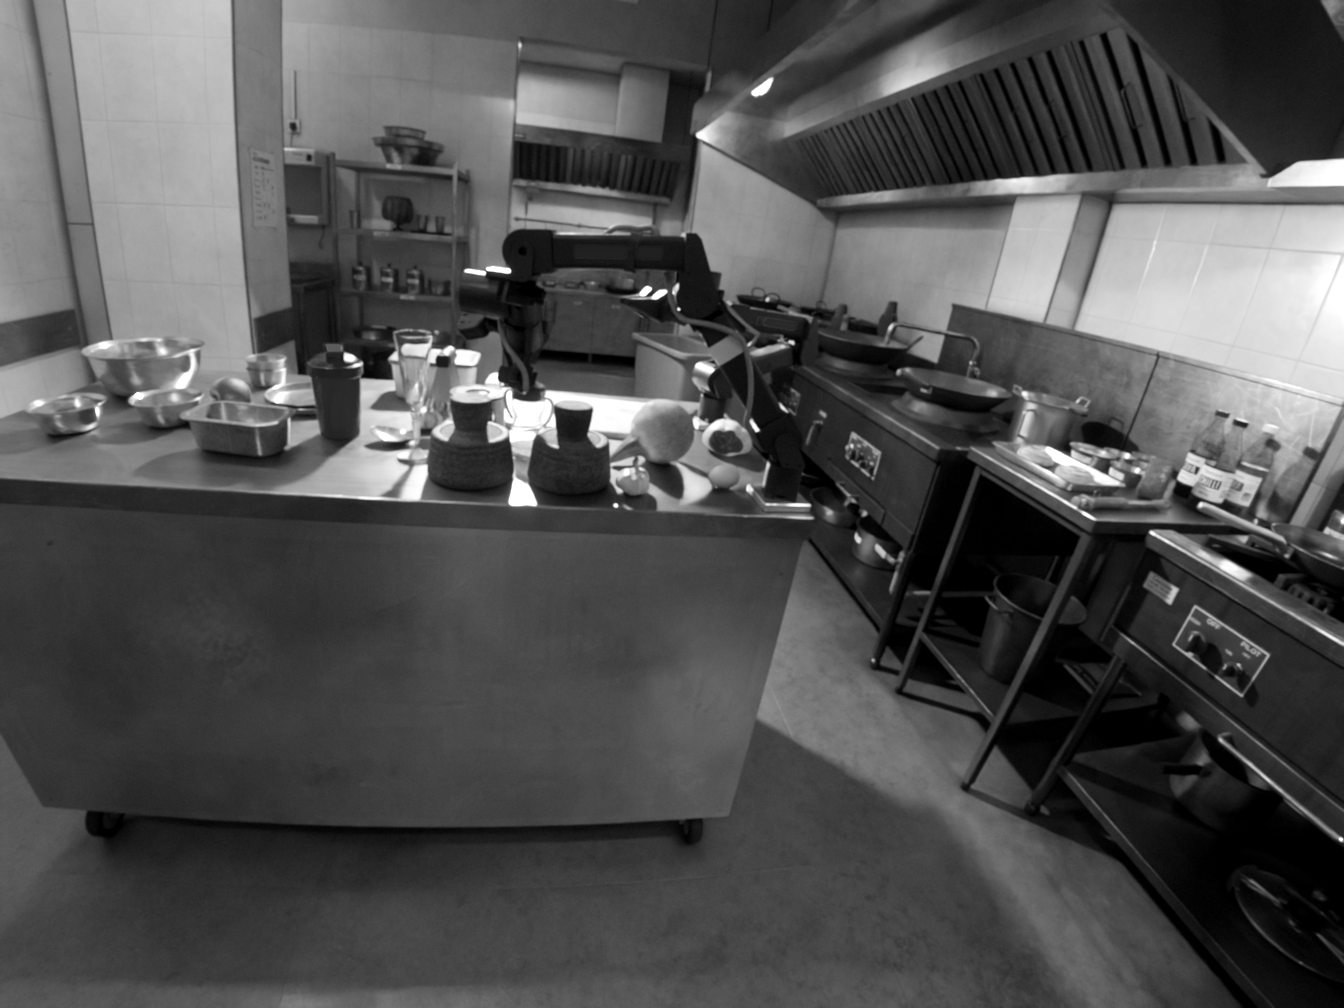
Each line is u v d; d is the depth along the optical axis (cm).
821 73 271.7
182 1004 82.6
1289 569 129.7
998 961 108.3
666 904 116.0
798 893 121.1
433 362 123.5
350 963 95.3
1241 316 151.5
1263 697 90.1
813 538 251.9
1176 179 152.8
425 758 104.0
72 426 85.1
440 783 107.2
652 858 125.8
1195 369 149.7
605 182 581.0
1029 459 146.7
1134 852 113.4
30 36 166.7
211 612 85.3
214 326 213.6
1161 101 143.3
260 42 192.5
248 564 83.0
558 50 500.9
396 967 96.3
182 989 84.6
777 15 358.7
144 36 169.2
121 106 176.5
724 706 109.7
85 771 94.5
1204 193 150.7
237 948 93.0
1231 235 153.5
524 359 86.0
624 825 133.0
